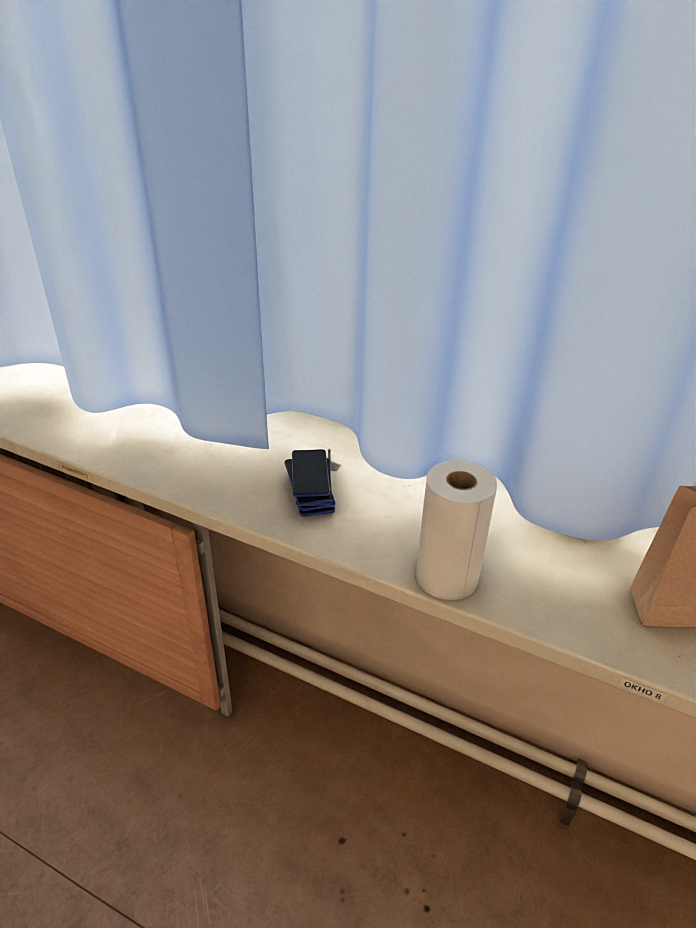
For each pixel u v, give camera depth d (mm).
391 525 1331
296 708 1886
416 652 1783
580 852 1595
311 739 1813
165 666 1792
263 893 1513
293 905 1495
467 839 1614
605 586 1211
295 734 1823
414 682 1856
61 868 1546
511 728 1769
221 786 1705
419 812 1663
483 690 1740
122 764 1747
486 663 1680
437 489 1070
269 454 1512
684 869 1569
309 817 1648
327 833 1619
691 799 1602
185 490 1405
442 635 1700
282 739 1811
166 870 1547
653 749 1572
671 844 1523
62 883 1521
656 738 1549
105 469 1457
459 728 1847
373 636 1832
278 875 1543
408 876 1546
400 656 1824
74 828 1617
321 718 1863
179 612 1620
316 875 1544
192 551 1445
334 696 1919
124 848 1583
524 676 1642
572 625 1138
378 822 1642
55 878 1529
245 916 1476
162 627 1685
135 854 1573
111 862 1558
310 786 1710
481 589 1199
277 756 1772
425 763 1764
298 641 2010
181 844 1593
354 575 1235
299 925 1464
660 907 1505
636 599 1175
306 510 1338
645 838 1623
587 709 1602
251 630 1981
